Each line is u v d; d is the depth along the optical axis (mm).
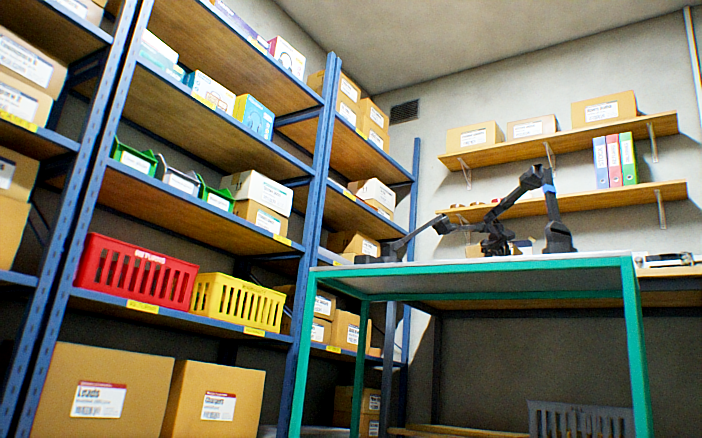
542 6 2891
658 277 1897
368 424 2709
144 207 1947
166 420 1726
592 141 2757
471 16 3013
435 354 2845
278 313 2150
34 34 1619
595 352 2482
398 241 2165
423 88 3637
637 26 2927
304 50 3234
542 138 2774
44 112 1481
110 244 1560
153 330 2116
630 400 2340
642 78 2810
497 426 2610
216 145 2250
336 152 3076
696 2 2767
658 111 2705
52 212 1830
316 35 3293
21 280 1315
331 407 3049
